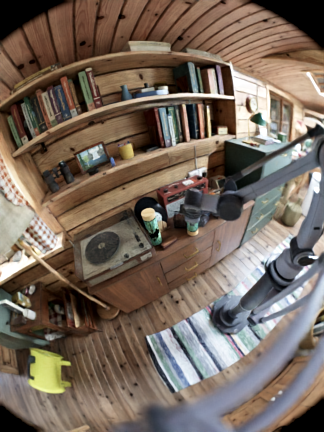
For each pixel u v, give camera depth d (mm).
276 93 863
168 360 821
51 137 522
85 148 604
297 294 875
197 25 178
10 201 390
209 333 933
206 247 963
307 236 243
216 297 1164
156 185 1004
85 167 644
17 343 648
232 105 646
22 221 429
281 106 1052
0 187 336
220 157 1110
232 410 299
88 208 865
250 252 1409
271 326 786
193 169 1064
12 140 332
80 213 855
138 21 149
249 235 1424
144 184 957
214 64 452
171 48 391
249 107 862
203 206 351
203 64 470
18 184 546
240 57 422
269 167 858
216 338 884
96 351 919
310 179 1281
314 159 157
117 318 1176
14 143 350
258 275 1188
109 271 674
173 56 368
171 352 873
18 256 689
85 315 988
